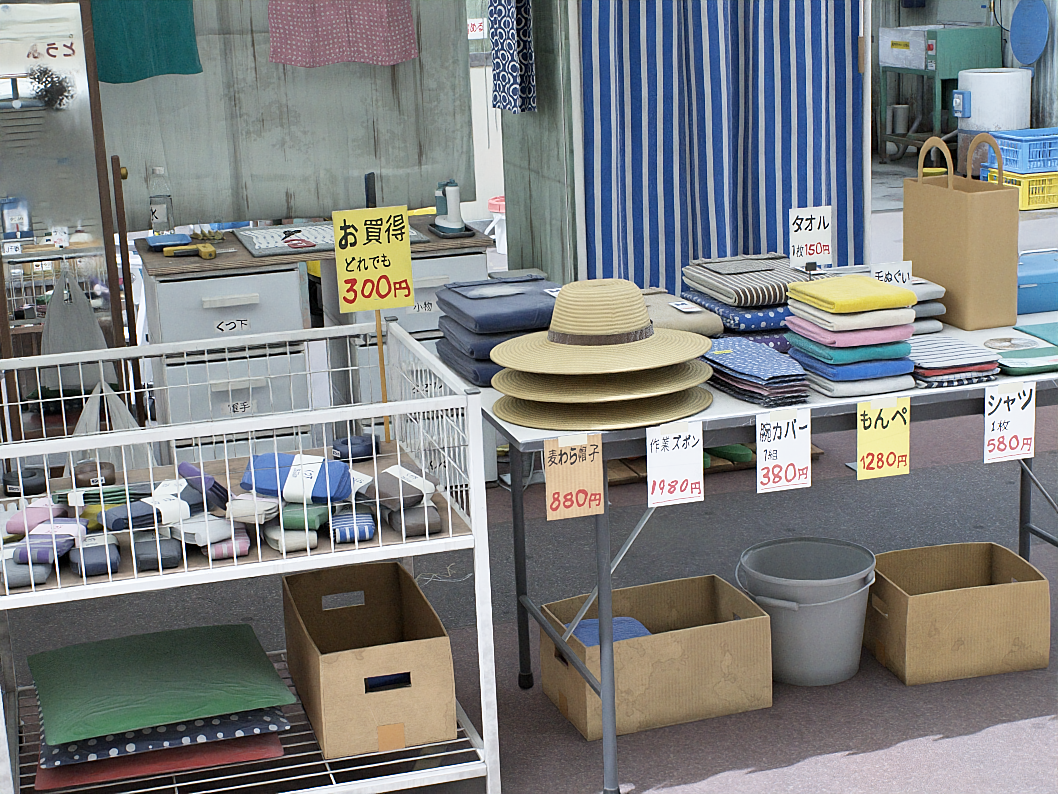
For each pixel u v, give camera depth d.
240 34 5.354
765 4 4.822
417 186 5.595
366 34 5.298
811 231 3.355
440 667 3.174
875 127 12.760
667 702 3.545
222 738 3.097
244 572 2.913
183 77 5.338
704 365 3.191
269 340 3.510
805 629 3.674
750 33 4.842
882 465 3.165
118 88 5.282
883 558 3.911
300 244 4.936
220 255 4.920
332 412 2.892
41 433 5.045
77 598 2.847
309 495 3.024
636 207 4.866
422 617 3.395
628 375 3.080
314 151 5.480
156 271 4.772
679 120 4.836
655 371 3.108
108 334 5.064
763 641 3.588
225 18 5.326
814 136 4.913
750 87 4.876
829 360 3.137
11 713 3.419
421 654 3.158
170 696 3.094
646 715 3.537
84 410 3.448
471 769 3.105
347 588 3.560
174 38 5.153
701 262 3.690
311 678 3.203
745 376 3.144
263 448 4.968
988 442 3.213
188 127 5.376
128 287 5.076
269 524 3.031
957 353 3.237
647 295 3.669
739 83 4.906
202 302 4.831
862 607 3.714
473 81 9.263
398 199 5.585
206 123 5.379
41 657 3.323
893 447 3.163
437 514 3.054
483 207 9.429
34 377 5.026
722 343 3.357
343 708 3.140
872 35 11.976
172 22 5.142
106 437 2.802
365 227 3.521
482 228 9.442
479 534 3.006
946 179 3.837
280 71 5.408
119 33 5.104
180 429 2.831
